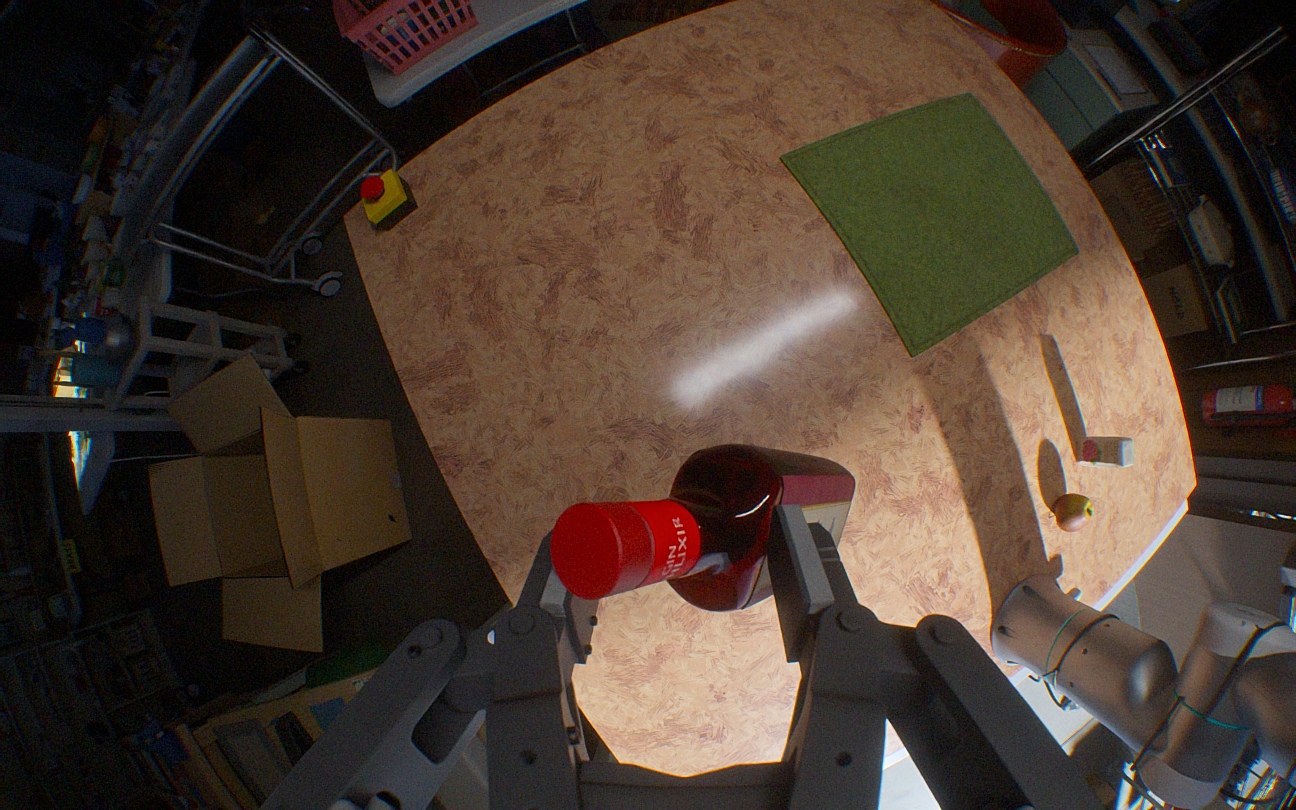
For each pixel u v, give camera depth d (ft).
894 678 0.216
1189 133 2.739
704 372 1.781
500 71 3.922
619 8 4.399
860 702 0.174
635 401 1.820
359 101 5.016
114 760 3.534
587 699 1.882
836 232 1.677
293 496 3.035
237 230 4.508
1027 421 1.579
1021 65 1.790
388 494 4.607
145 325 2.491
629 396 1.822
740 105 1.718
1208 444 1.737
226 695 5.602
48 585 3.864
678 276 1.784
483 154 1.890
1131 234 2.594
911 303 1.639
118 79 4.999
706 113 1.741
